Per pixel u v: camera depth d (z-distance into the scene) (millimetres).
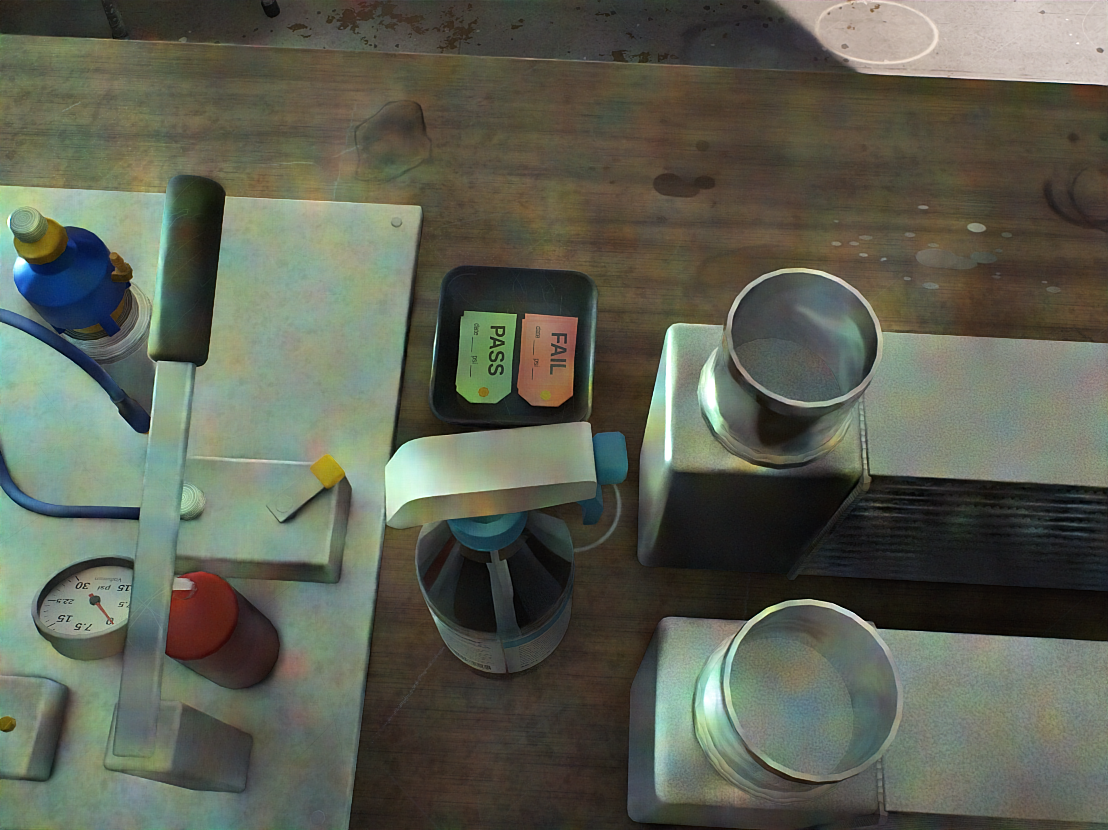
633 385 680
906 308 702
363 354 674
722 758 423
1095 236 724
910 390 492
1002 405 489
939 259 717
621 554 636
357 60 781
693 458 479
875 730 397
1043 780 425
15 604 611
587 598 626
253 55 783
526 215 729
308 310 687
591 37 1942
